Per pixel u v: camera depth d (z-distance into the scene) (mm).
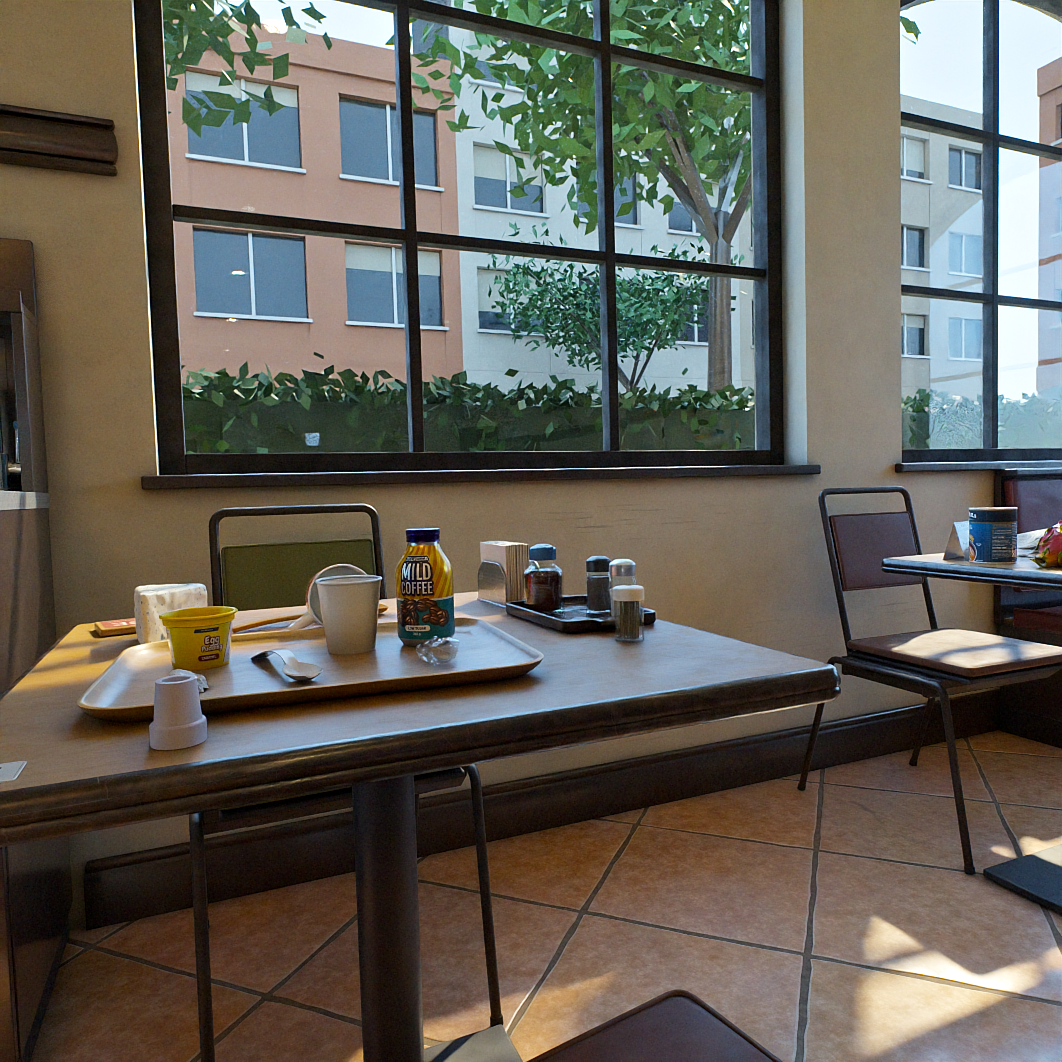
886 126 2431
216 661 786
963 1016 1276
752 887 1704
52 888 1408
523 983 1395
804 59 2293
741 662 759
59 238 1560
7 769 509
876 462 2468
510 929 1568
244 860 1728
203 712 621
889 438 2486
